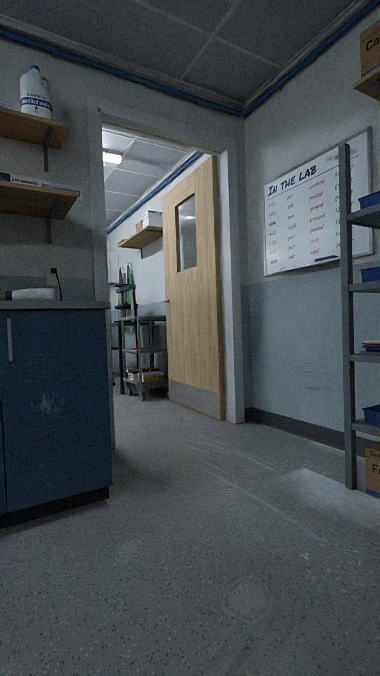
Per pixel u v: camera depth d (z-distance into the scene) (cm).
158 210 399.1
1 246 183.7
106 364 145.3
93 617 89.6
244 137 263.4
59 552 116.5
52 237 196.2
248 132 259.2
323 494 149.4
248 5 180.6
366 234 181.4
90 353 141.9
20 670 76.3
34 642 83.0
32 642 83.0
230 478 168.2
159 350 361.3
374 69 145.8
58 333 135.7
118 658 78.2
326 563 106.7
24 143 188.6
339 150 149.6
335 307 201.0
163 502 147.4
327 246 202.4
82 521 134.9
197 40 201.5
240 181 261.9
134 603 93.7
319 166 204.7
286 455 195.0
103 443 145.0
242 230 263.3
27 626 87.6
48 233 193.9
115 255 524.1
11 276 186.1
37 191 156.9
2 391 126.3
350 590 95.6
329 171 199.0
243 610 90.2
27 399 130.4
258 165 251.5
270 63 220.8
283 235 231.9
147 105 224.0
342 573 102.2
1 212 182.5
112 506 145.6
